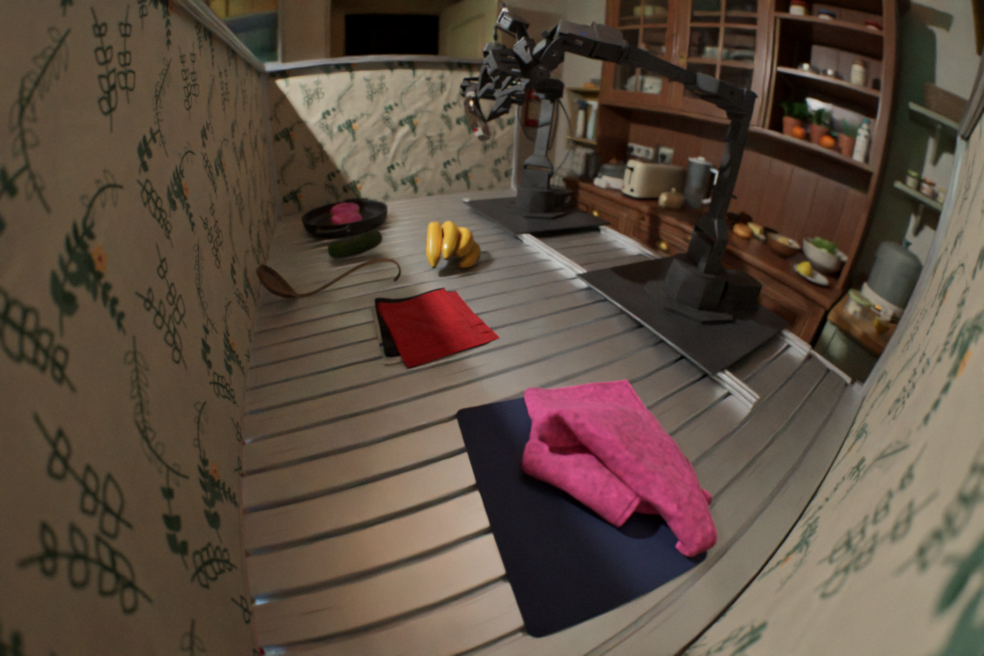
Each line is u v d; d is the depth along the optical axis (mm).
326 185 1236
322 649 211
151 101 214
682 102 1318
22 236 71
